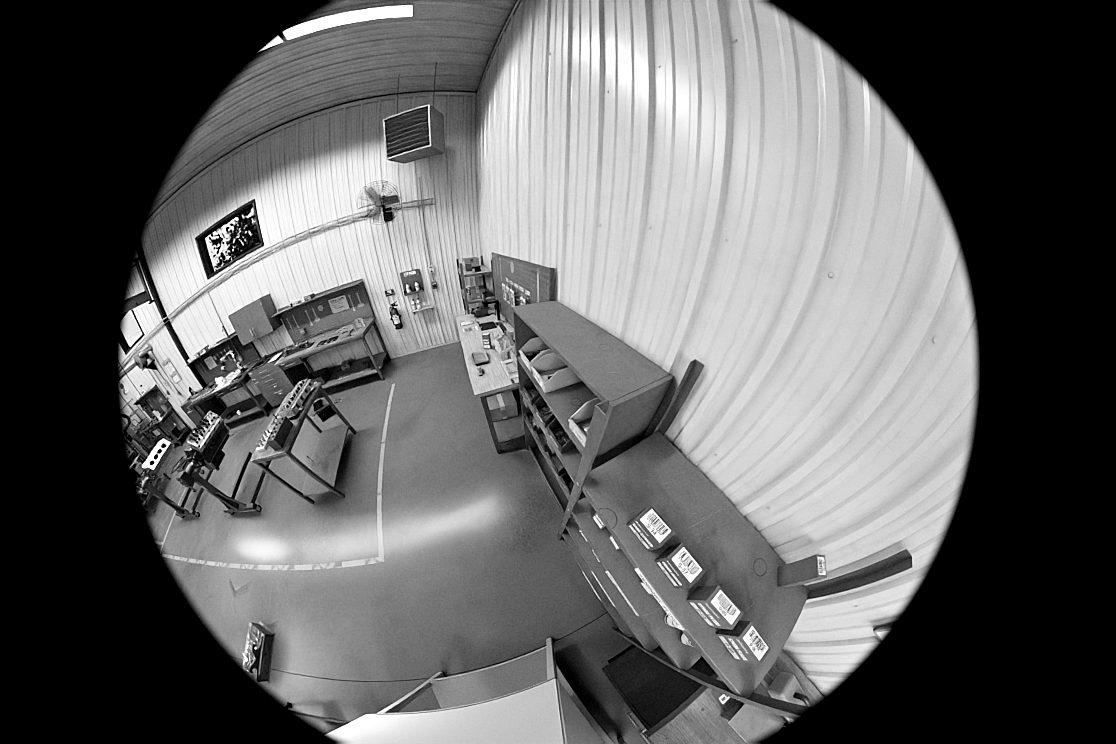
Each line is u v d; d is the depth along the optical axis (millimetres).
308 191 1200
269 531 643
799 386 284
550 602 919
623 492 539
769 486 353
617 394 552
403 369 3063
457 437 2080
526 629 750
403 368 3087
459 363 3238
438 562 1071
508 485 1685
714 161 275
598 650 612
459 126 1737
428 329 3433
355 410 2232
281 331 1885
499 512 1476
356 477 1495
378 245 2270
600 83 359
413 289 2881
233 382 1144
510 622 785
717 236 376
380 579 834
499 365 1678
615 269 751
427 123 1151
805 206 163
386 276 2586
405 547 1105
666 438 695
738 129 184
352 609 549
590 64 324
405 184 1965
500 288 2326
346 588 662
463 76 1037
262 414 1749
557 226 1014
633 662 429
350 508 1225
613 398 539
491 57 766
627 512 488
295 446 1542
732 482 475
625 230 644
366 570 849
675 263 518
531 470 1821
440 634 629
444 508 1446
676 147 342
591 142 578
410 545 1129
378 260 2392
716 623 176
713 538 381
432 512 1398
